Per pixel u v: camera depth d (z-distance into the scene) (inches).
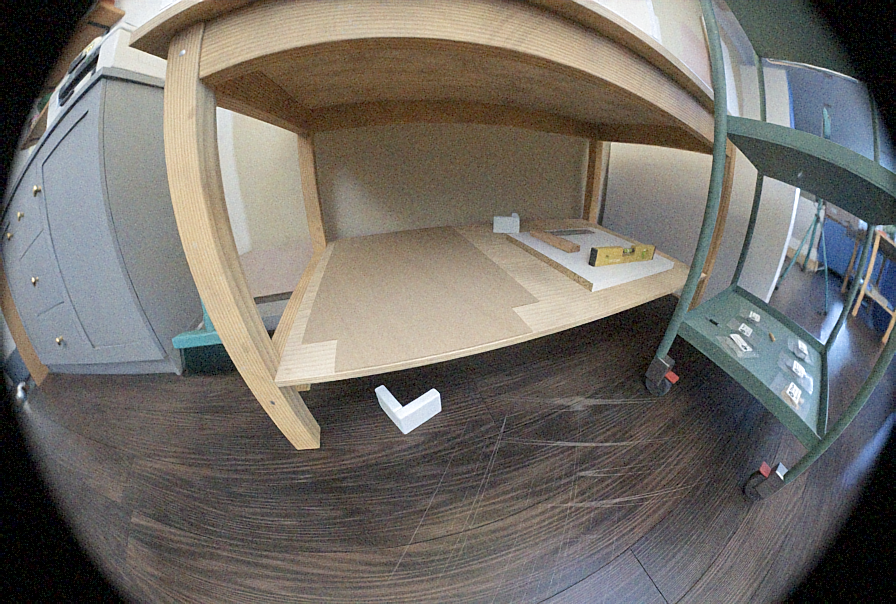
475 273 20.33
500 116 27.59
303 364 11.35
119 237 9.09
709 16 3.93
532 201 37.79
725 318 14.35
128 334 11.58
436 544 8.57
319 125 22.25
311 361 11.59
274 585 4.54
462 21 6.11
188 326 19.07
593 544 7.50
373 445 13.93
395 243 27.51
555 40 7.11
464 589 6.29
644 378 17.52
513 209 37.48
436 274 20.26
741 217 17.80
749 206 16.34
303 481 10.90
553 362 20.47
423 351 12.40
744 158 15.09
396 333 13.67
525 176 35.59
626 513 8.56
